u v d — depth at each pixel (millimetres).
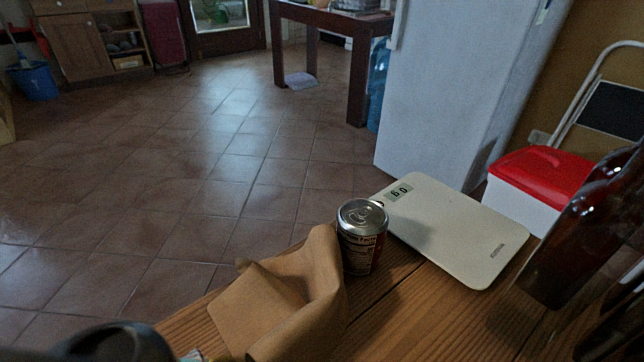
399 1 1384
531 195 1238
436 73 1437
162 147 2192
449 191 548
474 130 1436
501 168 1333
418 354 346
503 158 1424
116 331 101
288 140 2311
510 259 432
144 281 1334
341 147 2250
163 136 2314
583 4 1447
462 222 487
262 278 356
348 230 375
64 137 2269
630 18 1350
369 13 2178
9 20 2606
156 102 2789
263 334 358
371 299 398
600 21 1425
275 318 369
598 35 1448
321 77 3410
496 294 408
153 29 3041
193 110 2677
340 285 324
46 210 1664
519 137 1890
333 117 2634
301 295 398
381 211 396
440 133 1555
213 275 1366
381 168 1971
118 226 1584
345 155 2166
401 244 472
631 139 1440
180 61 3354
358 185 1900
